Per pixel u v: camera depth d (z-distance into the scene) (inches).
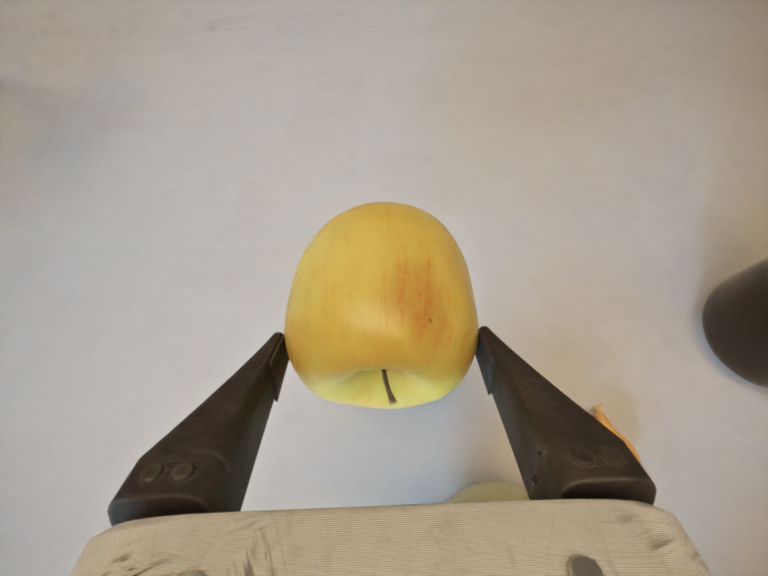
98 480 9.53
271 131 13.42
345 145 12.92
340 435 9.49
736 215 10.87
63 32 16.46
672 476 8.62
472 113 13.02
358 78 14.06
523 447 4.35
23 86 15.34
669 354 9.60
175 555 2.73
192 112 14.06
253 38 15.35
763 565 7.90
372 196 12.07
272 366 5.34
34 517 9.32
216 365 10.40
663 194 11.30
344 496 8.97
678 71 13.01
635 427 9.05
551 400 4.39
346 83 14.01
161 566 2.67
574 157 12.03
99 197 12.90
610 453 3.63
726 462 8.64
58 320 11.28
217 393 4.62
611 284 10.40
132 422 10.00
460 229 11.38
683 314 9.95
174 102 14.33
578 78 13.24
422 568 2.62
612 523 2.89
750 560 7.95
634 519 2.93
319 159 12.78
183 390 10.21
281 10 15.87
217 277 11.41
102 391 10.37
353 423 9.57
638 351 9.69
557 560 2.66
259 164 12.90
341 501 8.94
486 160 12.25
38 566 8.92
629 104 12.64
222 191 12.60
